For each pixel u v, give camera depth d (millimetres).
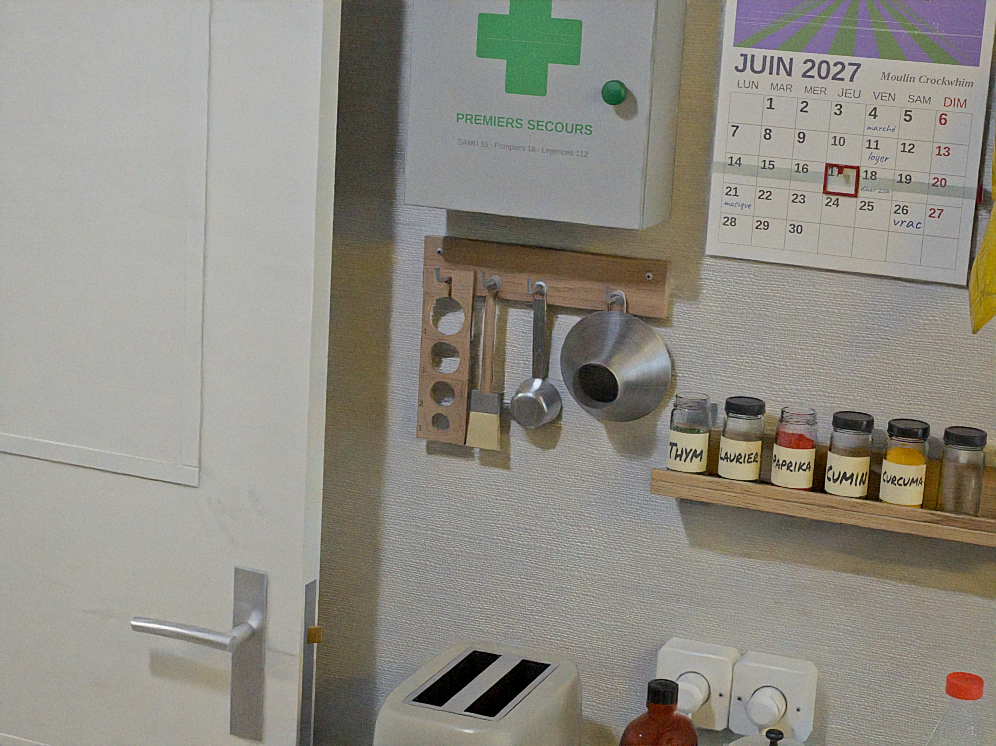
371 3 2224
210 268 2150
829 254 2080
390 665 2364
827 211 2072
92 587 2285
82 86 2174
